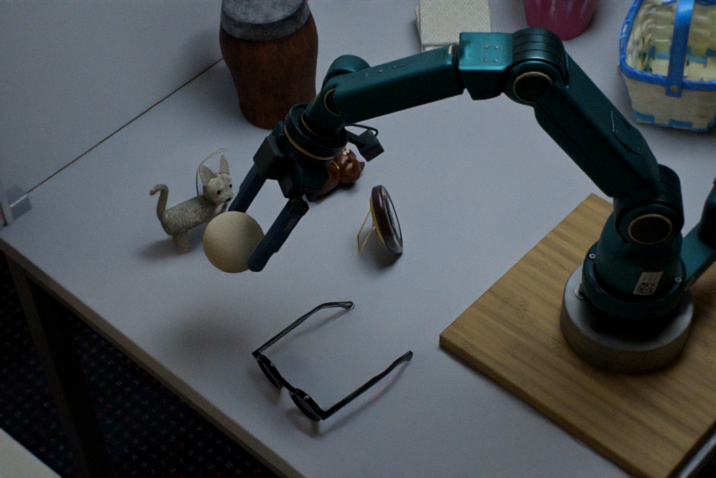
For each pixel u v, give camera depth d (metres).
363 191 1.731
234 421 1.496
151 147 1.796
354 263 1.648
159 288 1.629
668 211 1.357
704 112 1.735
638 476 1.428
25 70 1.630
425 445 1.467
